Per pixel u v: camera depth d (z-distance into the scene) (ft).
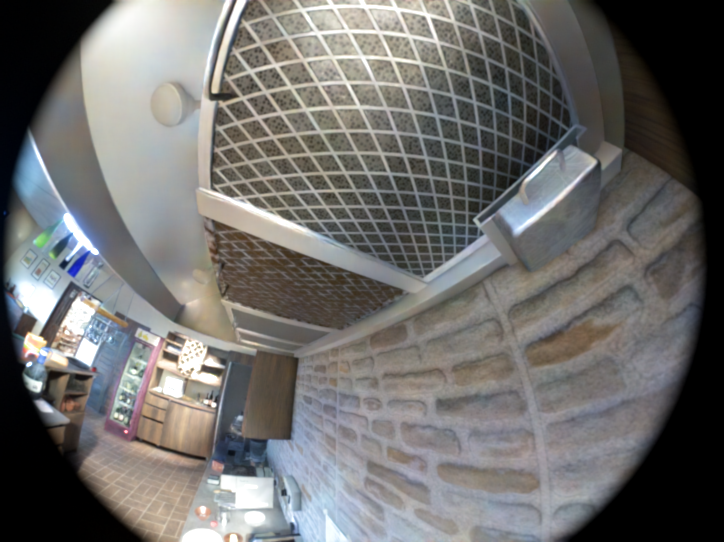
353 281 1.002
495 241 0.530
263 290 1.111
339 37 0.211
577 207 0.266
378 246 0.769
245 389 5.441
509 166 0.431
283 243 0.712
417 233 0.705
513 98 0.261
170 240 1.506
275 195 0.555
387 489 0.598
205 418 5.204
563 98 0.191
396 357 1.188
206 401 6.190
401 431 0.817
